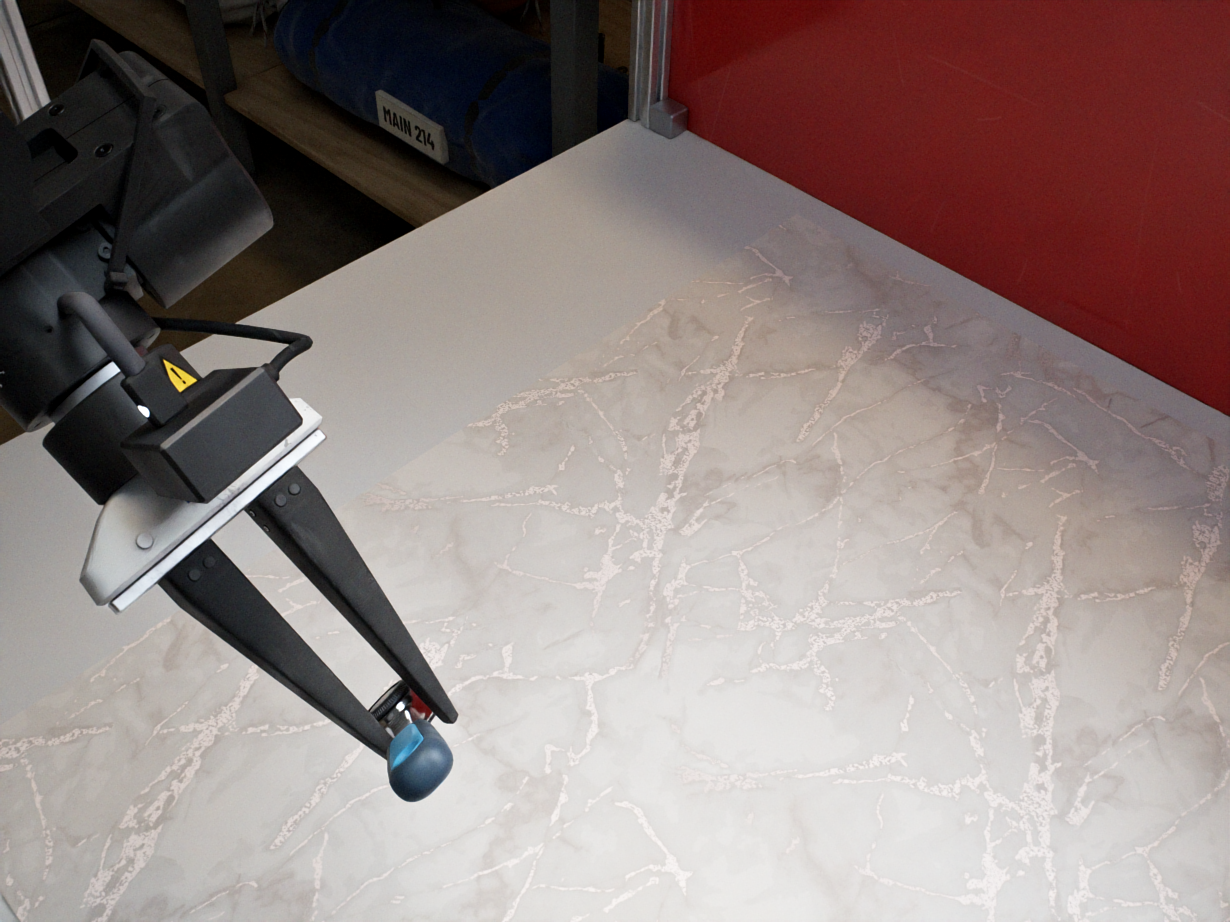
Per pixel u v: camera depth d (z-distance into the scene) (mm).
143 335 432
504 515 882
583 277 1079
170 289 438
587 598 832
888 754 754
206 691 774
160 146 409
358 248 2267
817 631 817
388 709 480
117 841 703
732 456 928
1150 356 998
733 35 1142
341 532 461
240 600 438
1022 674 797
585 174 1191
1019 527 885
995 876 701
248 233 449
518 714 767
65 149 424
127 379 371
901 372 999
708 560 857
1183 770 751
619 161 1209
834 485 910
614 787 734
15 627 806
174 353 439
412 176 2082
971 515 892
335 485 901
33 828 707
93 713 761
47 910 674
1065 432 954
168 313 2125
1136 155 918
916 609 832
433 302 1050
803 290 1070
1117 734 767
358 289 1060
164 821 712
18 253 383
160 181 417
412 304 1047
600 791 732
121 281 416
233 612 437
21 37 723
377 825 713
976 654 807
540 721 764
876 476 917
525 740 755
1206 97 859
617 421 951
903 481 914
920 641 813
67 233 417
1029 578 853
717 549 864
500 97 1888
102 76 425
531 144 1848
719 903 686
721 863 702
